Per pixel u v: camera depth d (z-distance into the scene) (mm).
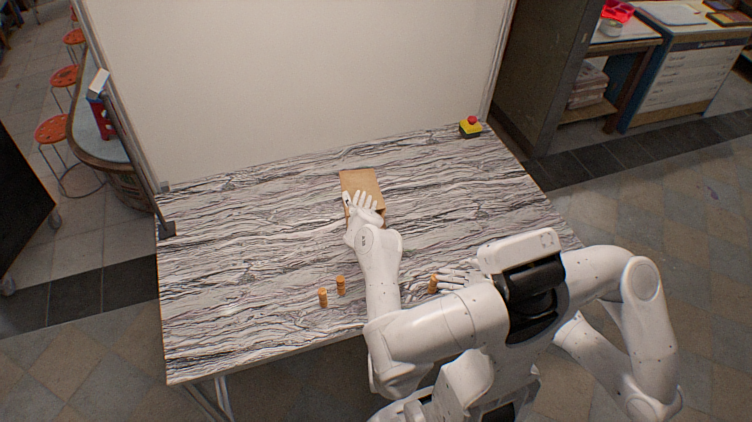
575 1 2161
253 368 1974
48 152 2875
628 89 2853
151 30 1155
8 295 2111
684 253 2461
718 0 2941
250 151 1599
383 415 1520
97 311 2118
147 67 1230
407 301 1306
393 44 1469
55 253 2333
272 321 1251
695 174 2921
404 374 681
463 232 1478
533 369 921
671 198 2754
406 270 1376
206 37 1230
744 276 2359
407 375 691
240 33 1259
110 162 2127
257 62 1349
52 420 1755
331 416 1850
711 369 1990
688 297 2264
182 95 1339
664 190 2800
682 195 2777
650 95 2905
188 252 1393
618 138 3134
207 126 1456
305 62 1408
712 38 2676
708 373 1977
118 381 1897
